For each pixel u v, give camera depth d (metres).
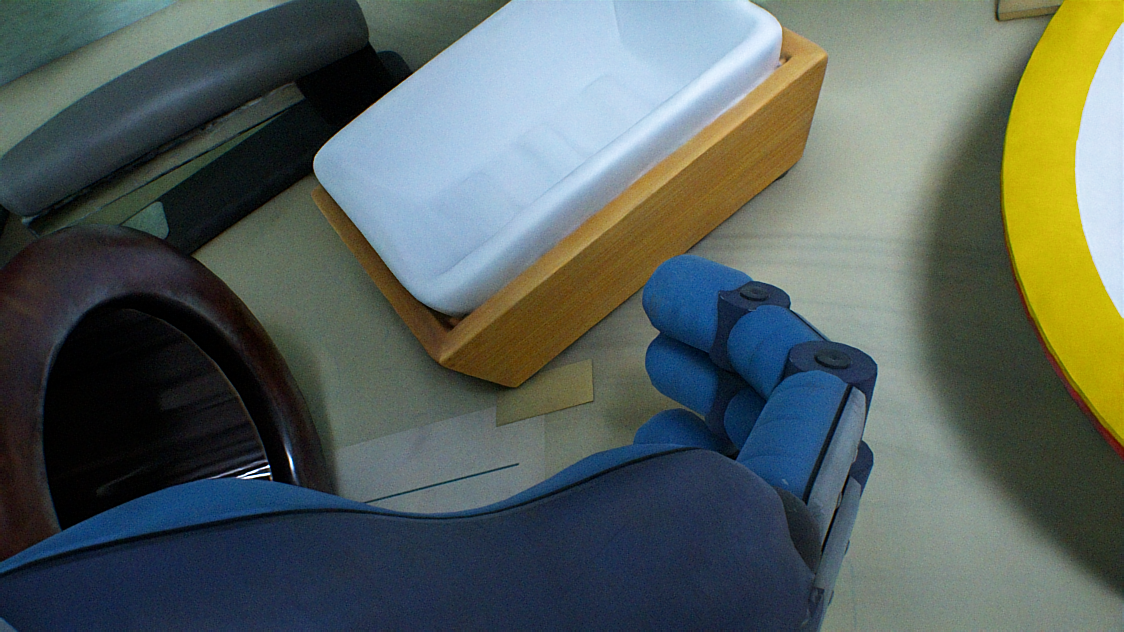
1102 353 0.182
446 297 0.260
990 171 0.276
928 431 0.240
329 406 0.325
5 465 0.191
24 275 0.211
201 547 0.093
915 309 0.260
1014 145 0.215
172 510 0.097
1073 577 0.210
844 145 0.301
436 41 0.422
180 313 0.257
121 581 0.089
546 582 0.105
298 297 0.362
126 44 0.541
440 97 0.318
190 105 0.369
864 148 0.298
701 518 0.113
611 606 0.106
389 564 0.098
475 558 0.103
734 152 0.276
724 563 0.113
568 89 0.328
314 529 0.098
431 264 0.274
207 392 0.279
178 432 0.286
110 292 0.232
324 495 0.105
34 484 0.196
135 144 0.370
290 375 0.290
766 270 0.286
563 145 0.311
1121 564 0.208
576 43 0.326
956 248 0.266
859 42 0.324
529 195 0.308
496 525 0.109
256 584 0.091
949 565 0.221
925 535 0.227
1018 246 0.201
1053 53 0.225
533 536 0.108
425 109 0.318
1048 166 0.209
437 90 0.318
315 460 0.287
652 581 0.109
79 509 0.298
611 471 0.117
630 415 0.277
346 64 0.386
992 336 0.248
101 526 0.094
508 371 0.285
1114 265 0.197
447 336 0.266
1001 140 0.280
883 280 0.269
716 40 0.286
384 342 0.331
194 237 0.399
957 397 0.242
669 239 0.287
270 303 0.367
